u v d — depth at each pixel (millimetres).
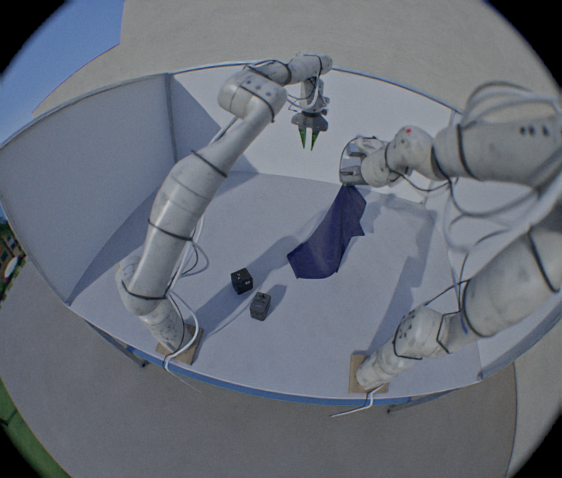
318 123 629
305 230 1001
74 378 944
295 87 965
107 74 946
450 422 850
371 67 872
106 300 671
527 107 439
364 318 696
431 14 396
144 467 646
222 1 622
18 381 558
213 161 317
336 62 905
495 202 568
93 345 1202
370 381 477
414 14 463
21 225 353
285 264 855
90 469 414
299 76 384
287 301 739
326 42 817
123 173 918
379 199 1253
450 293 762
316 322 686
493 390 897
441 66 684
